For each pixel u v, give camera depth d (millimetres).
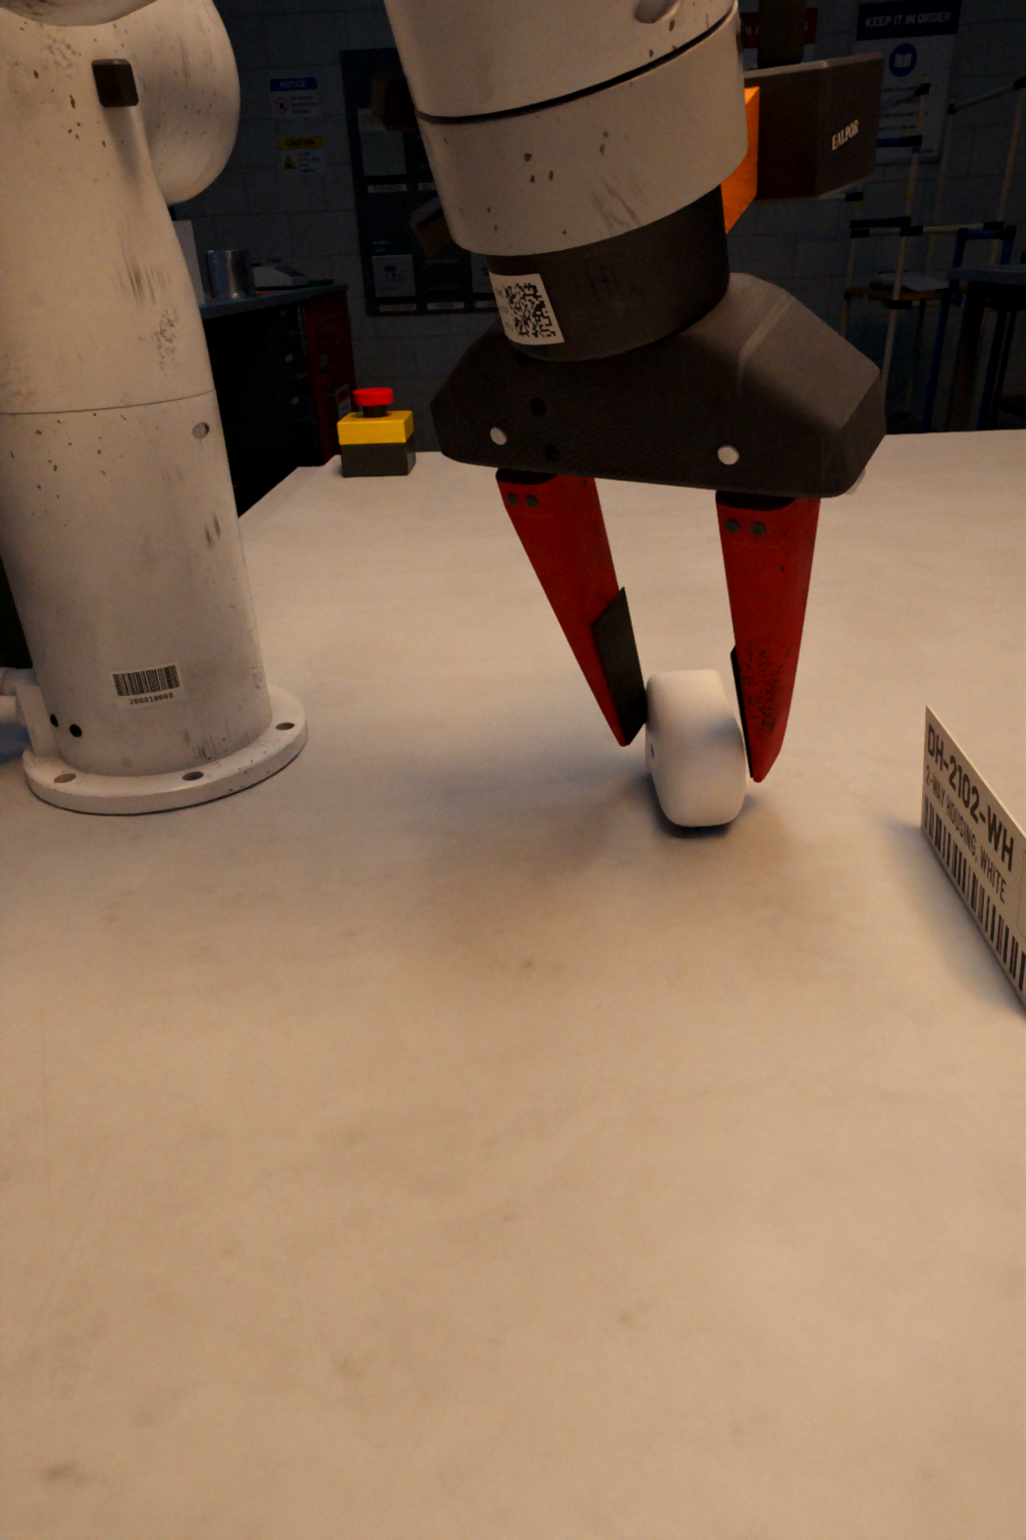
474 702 495
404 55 216
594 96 202
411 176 5057
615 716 392
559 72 199
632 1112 257
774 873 351
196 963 319
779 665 322
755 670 325
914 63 4733
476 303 5317
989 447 1011
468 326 5384
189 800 409
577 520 330
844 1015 286
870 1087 262
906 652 530
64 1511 181
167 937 332
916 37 4687
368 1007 297
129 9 214
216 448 393
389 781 424
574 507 327
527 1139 251
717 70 211
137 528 372
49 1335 211
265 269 3976
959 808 325
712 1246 222
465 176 223
